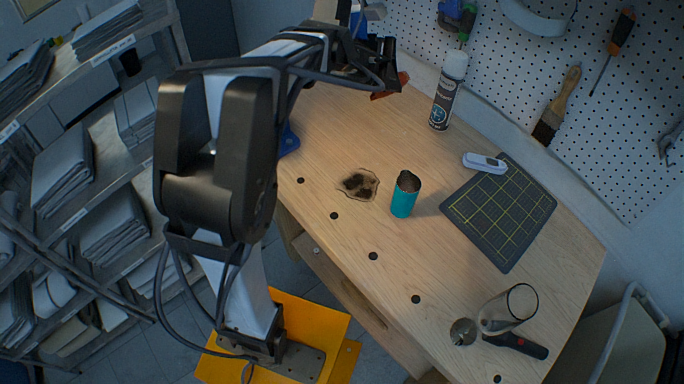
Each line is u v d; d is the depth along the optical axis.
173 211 0.213
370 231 0.620
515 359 0.453
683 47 0.212
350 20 0.468
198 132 0.216
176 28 0.555
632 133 0.391
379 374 1.184
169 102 0.189
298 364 0.464
